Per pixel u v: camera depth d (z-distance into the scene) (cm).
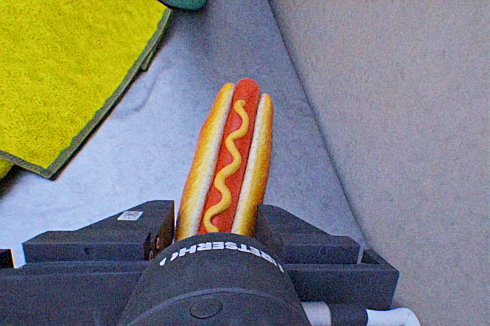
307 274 11.1
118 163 22.3
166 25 27.2
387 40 19.7
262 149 20.7
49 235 10.4
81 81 22.8
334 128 27.6
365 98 22.7
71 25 23.5
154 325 5.6
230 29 29.3
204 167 19.0
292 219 17.2
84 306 9.7
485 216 16.2
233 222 18.6
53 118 21.1
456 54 15.9
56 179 20.9
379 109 21.6
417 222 20.7
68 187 20.9
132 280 9.8
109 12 24.7
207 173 18.8
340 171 28.2
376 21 20.3
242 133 19.7
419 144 19.0
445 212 18.4
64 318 9.7
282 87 28.5
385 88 20.6
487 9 14.8
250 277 7.3
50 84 21.7
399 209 22.0
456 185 17.3
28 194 20.2
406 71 18.8
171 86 25.6
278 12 33.0
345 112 25.5
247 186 19.3
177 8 28.5
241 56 28.6
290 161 25.9
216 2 30.0
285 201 24.4
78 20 23.7
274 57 29.5
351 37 22.8
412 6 17.8
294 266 11.2
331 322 10.0
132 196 21.7
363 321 10.3
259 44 29.6
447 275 19.4
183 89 25.8
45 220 19.9
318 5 25.9
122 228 13.3
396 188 21.8
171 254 8.8
